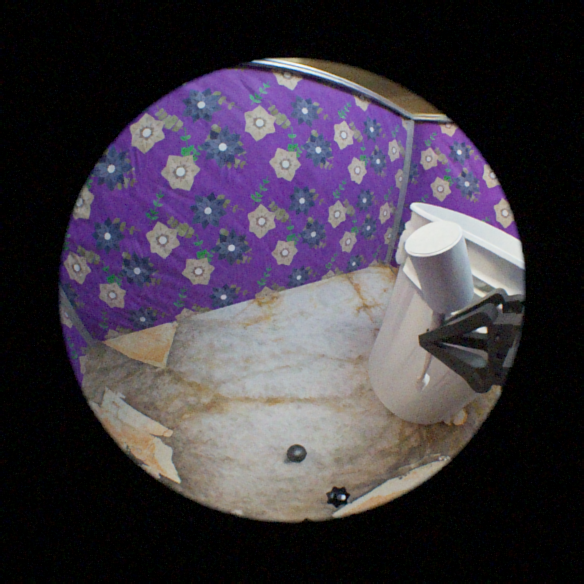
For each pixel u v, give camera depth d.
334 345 0.472
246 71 0.256
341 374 0.402
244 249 0.519
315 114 0.387
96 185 0.247
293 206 0.517
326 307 0.596
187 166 0.340
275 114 0.352
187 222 0.408
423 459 0.222
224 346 0.460
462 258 0.081
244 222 0.478
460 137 0.370
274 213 0.503
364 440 0.277
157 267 0.423
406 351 0.261
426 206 0.298
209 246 0.467
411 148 0.557
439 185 0.528
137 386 0.332
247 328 0.515
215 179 0.386
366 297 0.643
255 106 0.322
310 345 0.472
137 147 0.258
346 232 0.660
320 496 0.197
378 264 0.857
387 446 0.260
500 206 0.350
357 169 0.539
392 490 0.188
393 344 0.295
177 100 0.240
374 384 0.362
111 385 0.314
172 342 0.455
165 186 0.339
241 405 0.337
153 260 0.409
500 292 0.090
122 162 0.257
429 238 0.095
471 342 0.112
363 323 0.538
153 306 0.465
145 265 0.403
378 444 0.266
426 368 0.160
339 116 0.413
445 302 0.098
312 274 0.689
